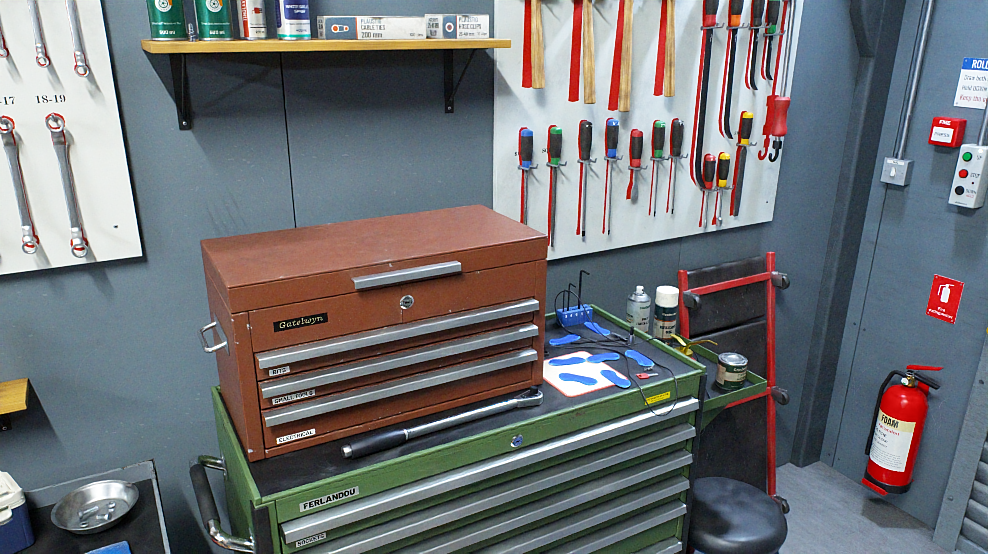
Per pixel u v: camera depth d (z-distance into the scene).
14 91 1.322
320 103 1.628
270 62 1.550
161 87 1.463
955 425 2.506
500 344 1.575
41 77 1.336
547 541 1.605
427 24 1.614
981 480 2.408
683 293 2.310
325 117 1.643
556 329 1.965
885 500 2.790
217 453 1.762
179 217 1.555
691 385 1.727
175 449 1.707
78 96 1.373
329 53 1.605
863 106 2.492
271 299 1.289
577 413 1.568
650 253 2.268
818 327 2.792
